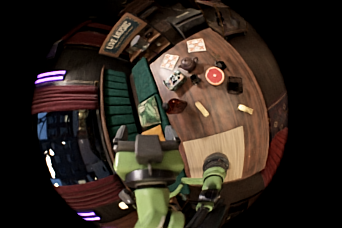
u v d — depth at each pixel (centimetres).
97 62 105.0
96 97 86.8
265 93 38.5
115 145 11.9
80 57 72.0
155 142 9.6
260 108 20.2
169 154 10.5
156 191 6.1
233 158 30.7
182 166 9.0
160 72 62.4
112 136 89.9
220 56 32.6
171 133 15.8
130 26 62.5
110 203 44.9
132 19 50.2
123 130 15.0
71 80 61.8
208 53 37.1
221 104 37.7
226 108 35.9
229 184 69.4
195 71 45.2
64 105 47.1
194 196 110.9
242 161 25.9
